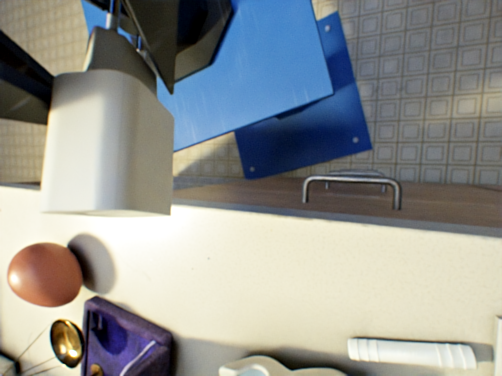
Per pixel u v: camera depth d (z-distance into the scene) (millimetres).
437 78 890
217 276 230
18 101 75
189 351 249
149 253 260
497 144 841
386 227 175
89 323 289
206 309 238
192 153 1308
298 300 202
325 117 1032
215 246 228
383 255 176
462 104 868
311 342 201
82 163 74
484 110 847
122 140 77
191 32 410
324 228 190
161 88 473
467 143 871
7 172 1988
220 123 431
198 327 243
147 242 260
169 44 87
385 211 299
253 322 219
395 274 174
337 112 1013
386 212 293
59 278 263
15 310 369
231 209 224
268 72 393
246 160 1181
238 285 222
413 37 908
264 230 209
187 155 1321
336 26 991
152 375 223
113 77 79
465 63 857
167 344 249
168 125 105
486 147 852
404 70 926
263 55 394
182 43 418
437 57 885
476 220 260
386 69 947
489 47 830
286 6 375
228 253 224
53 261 266
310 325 200
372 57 962
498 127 837
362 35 969
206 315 238
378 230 176
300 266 199
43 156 1794
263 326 216
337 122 1015
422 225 179
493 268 153
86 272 301
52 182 74
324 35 1010
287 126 1095
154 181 92
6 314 380
